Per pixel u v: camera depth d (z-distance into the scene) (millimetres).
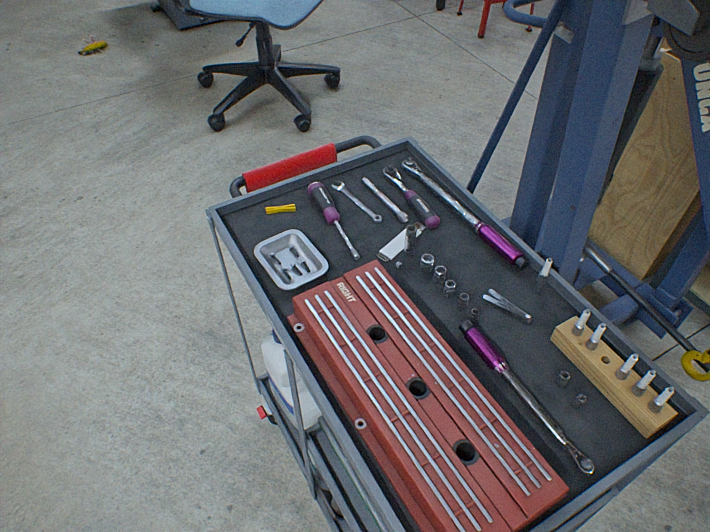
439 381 754
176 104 2834
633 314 1750
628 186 1936
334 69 2872
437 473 674
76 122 2719
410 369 776
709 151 1057
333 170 1139
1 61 3120
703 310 1865
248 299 1979
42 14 3530
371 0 3710
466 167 2501
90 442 1616
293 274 956
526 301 923
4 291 1996
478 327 886
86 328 1889
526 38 3354
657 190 1838
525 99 2890
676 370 1793
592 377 814
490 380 821
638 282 1786
